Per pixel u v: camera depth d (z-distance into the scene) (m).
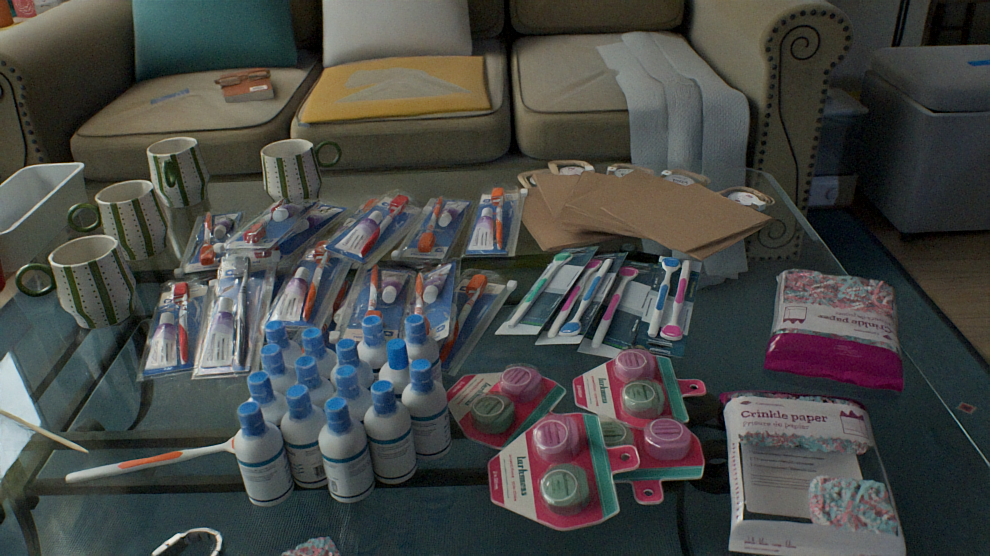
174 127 1.697
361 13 1.985
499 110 1.699
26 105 1.624
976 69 1.798
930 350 1.538
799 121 1.646
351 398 0.723
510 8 2.169
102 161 1.701
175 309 1.012
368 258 1.020
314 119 1.677
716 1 1.872
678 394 0.818
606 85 1.758
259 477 0.691
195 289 1.054
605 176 1.278
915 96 1.801
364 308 0.948
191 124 1.703
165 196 1.278
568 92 1.750
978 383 1.443
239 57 2.005
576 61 1.939
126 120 1.738
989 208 1.863
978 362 1.497
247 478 0.696
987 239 1.936
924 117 1.764
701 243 1.055
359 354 0.795
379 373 0.768
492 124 1.671
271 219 1.079
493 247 1.111
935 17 3.055
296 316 0.928
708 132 1.635
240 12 1.968
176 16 1.962
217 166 1.708
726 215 1.143
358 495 0.709
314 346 0.770
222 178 1.754
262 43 1.994
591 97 1.708
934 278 1.790
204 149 1.687
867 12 2.471
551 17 2.137
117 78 2.009
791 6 1.533
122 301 0.979
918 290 1.729
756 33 1.587
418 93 1.762
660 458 0.741
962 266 1.830
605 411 0.800
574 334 0.897
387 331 0.907
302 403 0.692
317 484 0.728
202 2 1.958
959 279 1.781
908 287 1.741
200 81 1.950
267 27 1.989
